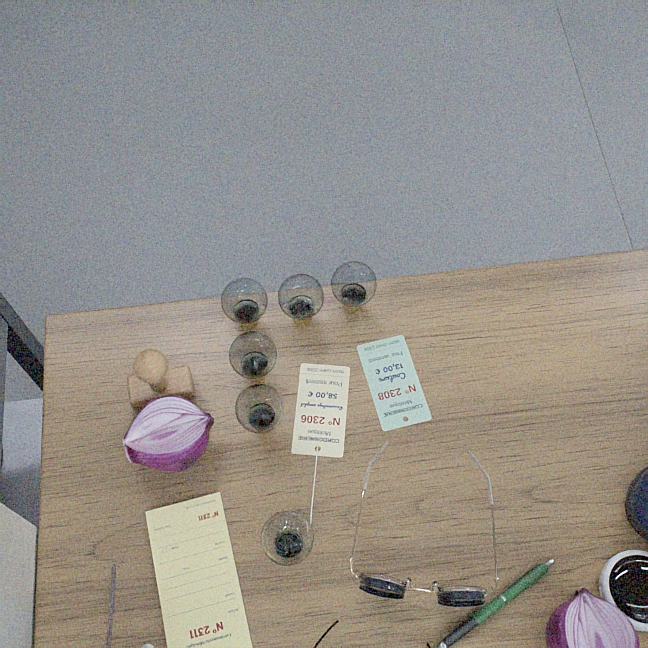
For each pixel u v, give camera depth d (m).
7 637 0.688
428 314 0.869
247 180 2.136
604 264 0.891
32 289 2.010
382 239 2.054
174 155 2.173
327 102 2.239
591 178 2.119
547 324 0.862
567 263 0.893
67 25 2.366
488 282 0.884
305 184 2.128
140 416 0.769
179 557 0.763
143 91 2.264
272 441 0.813
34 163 2.167
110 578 0.759
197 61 2.306
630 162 2.137
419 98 2.239
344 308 0.865
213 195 2.118
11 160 2.172
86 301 1.994
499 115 2.210
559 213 2.077
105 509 0.788
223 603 0.745
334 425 0.819
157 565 0.760
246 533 0.776
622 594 0.729
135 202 2.112
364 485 0.765
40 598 0.755
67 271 2.030
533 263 0.893
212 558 0.762
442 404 0.827
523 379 0.837
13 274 2.028
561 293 0.877
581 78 2.256
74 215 2.098
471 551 0.766
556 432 0.813
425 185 2.120
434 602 0.747
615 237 2.044
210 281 2.012
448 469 0.798
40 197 2.122
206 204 2.107
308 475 0.798
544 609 0.744
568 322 0.863
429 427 0.817
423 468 0.799
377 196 2.109
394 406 0.826
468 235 2.055
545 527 0.774
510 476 0.795
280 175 2.141
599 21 2.339
